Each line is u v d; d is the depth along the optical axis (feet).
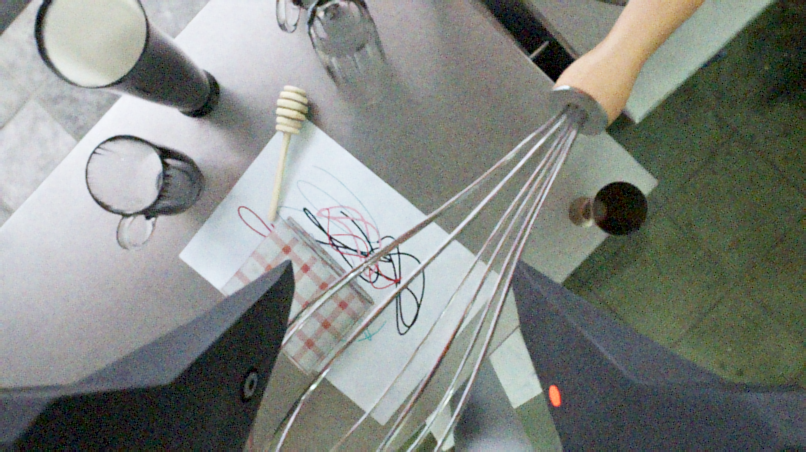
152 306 1.539
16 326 1.558
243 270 1.457
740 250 3.829
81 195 1.544
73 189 1.545
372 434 1.514
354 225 1.507
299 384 1.522
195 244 1.528
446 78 1.493
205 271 1.528
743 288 3.839
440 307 1.499
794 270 3.812
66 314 1.551
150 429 0.218
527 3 1.485
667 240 3.850
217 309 0.310
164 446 0.230
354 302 1.444
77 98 4.038
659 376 0.239
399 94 1.500
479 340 1.498
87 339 1.549
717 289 3.838
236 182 1.524
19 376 1.559
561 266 1.485
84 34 1.147
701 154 3.832
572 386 0.303
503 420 2.220
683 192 3.841
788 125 3.802
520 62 1.483
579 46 1.476
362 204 1.505
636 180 1.473
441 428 3.895
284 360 1.523
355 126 1.506
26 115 4.056
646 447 0.229
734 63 3.814
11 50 4.060
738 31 1.458
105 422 0.189
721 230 3.833
